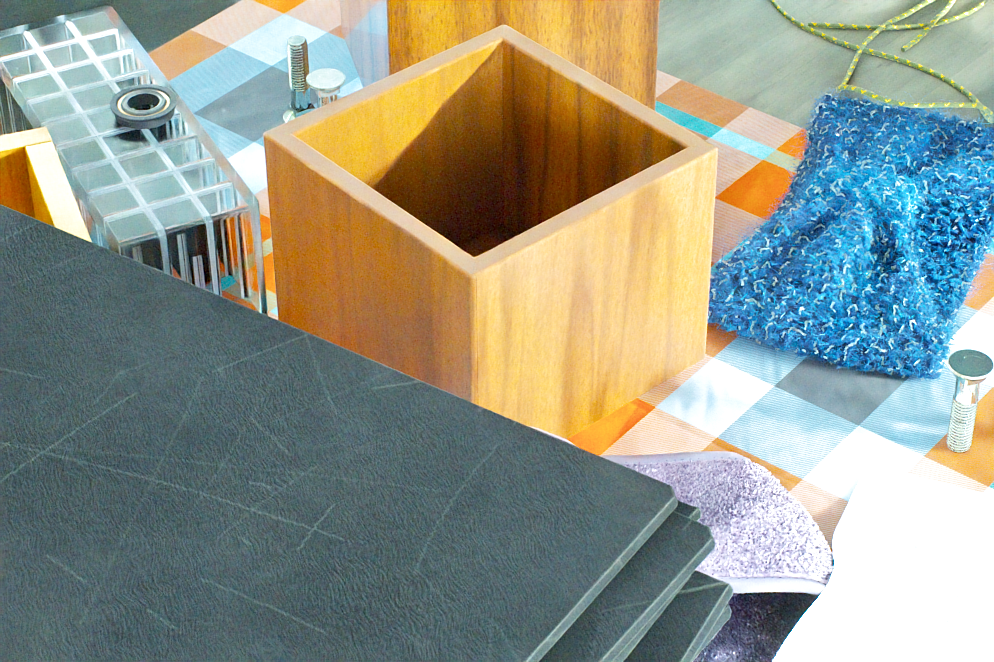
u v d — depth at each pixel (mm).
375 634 611
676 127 1093
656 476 1029
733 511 998
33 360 702
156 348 706
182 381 694
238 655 605
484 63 1157
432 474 660
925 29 1401
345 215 1062
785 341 1152
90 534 641
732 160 1296
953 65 1376
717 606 659
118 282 732
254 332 712
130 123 1192
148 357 703
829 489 1080
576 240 1038
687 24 1415
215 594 623
